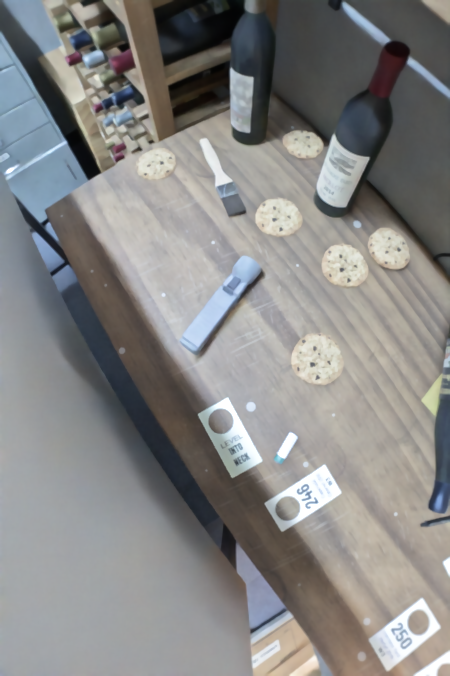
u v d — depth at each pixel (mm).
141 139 840
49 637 165
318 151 605
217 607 402
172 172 596
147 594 286
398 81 410
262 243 563
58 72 1172
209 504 1294
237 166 603
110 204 584
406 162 495
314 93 569
